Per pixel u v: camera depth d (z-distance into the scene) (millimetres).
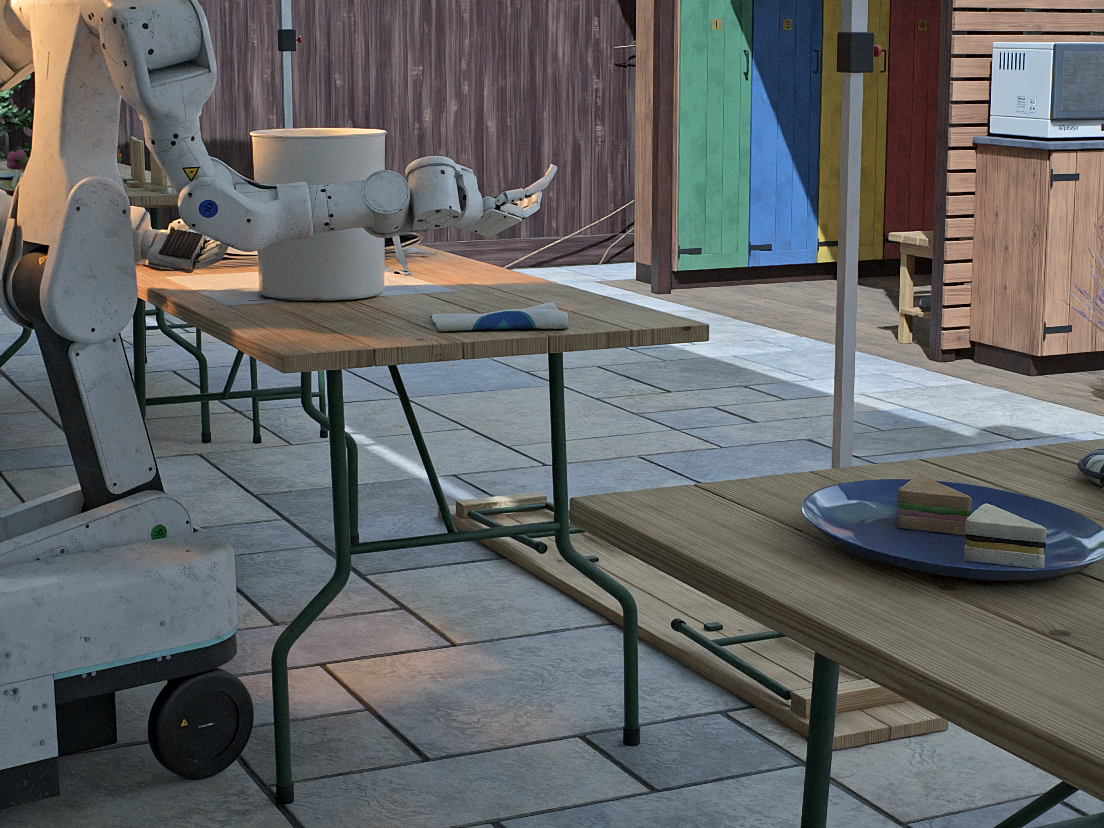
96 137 3124
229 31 9172
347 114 9485
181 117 2985
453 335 2979
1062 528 1785
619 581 4275
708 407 6383
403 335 2979
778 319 8270
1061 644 1490
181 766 3179
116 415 3221
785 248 9351
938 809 3095
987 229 7061
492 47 9742
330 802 3123
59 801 3121
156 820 3048
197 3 2975
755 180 9210
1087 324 6899
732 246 9226
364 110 9526
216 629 3173
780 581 1661
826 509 1852
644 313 3206
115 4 2962
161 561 3115
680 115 8984
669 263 9016
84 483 3293
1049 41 7141
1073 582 1656
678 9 8910
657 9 8798
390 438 5884
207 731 3205
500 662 3816
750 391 6644
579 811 3091
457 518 4823
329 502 5096
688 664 3782
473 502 4832
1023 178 6853
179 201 3031
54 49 3103
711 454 5668
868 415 6234
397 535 4769
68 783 3196
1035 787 3182
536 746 3370
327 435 5894
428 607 4178
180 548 3193
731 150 9134
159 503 3250
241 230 3064
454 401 6466
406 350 2885
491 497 4883
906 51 9446
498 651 3883
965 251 7144
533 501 4886
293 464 5535
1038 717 1332
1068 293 6839
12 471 5446
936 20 9488
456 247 9844
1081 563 1623
